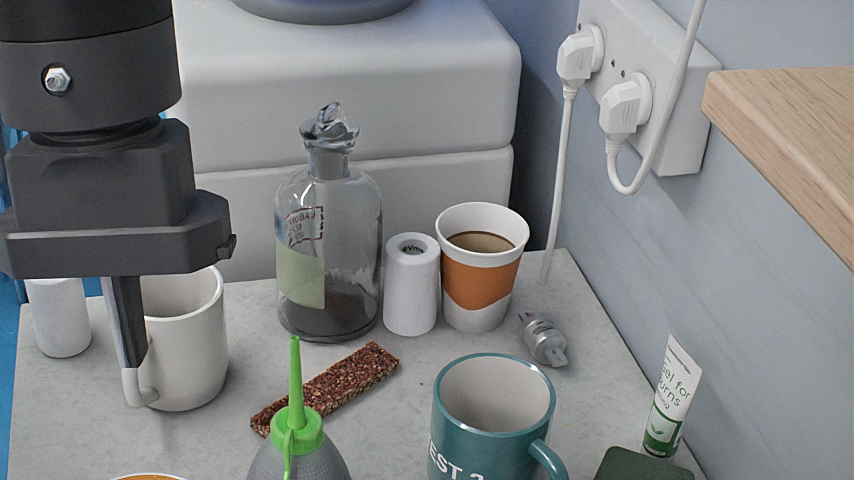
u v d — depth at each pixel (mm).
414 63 870
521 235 849
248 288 895
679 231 765
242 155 875
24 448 722
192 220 494
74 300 783
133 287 527
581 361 839
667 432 707
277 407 761
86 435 738
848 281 567
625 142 842
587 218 936
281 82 846
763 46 629
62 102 444
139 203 483
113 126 467
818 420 606
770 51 622
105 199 482
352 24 904
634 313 856
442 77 881
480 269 815
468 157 935
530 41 1033
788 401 638
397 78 871
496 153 941
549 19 976
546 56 994
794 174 323
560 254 963
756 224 659
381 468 732
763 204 648
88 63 440
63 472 707
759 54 634
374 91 872
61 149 466
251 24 894
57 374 789
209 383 760
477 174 946
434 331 861
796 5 589
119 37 444
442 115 902
